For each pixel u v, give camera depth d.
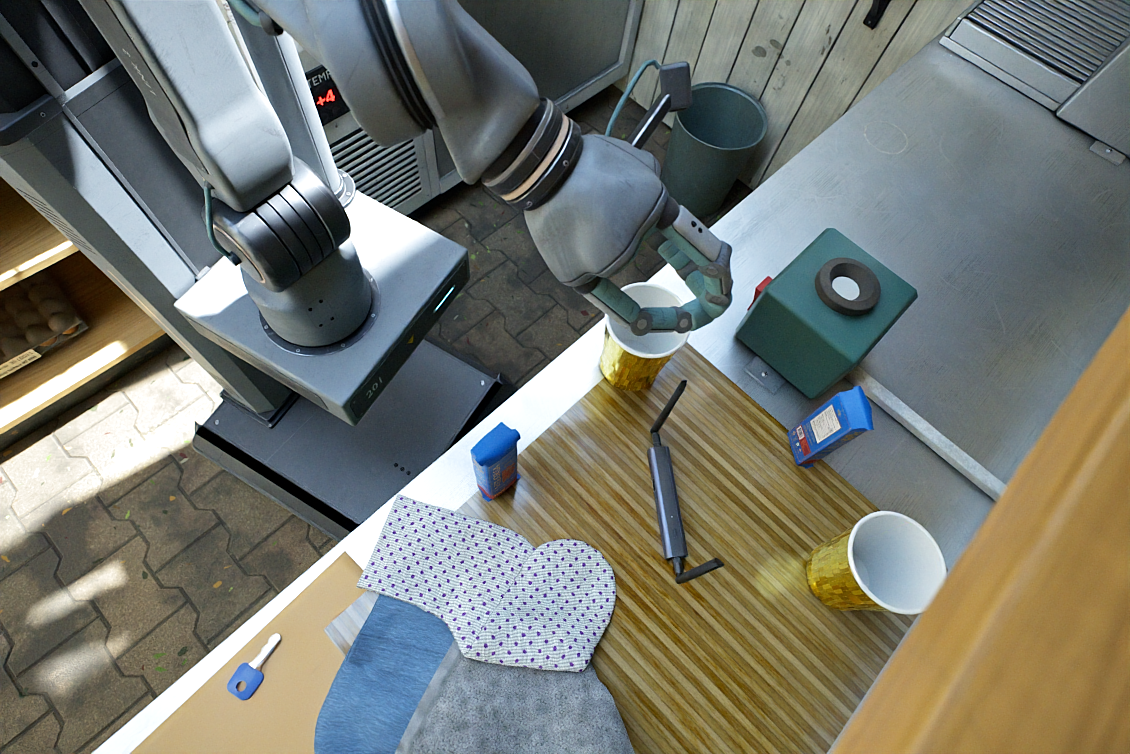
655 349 0.617
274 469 1.170
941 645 0.106
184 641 1.259
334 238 0.690
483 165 0.325
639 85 1.958
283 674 0.481
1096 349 0.685
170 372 1.504
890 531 0.504
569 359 0.623
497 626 0.481
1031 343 0.681
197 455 1.423
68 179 0.627
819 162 0.772
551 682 0.474
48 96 0.576
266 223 0.632
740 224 0.718
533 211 0.354
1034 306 0.703
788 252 0.706
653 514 0.561
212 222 0.627
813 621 0.532
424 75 0.279
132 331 1.412
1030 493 0.123
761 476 0.585
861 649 0.526
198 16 0.472
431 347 1.309
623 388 0.603
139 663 1.236
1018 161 0.804
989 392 0.649
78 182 0.637
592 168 0.336
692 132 1.812
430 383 1.273
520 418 0.591
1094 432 0.122
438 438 1.224
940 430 0.624
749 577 0.544
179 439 1.436
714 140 1.828
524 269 1.722
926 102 0.839
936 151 0.799
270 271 0.644
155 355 1.516
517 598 0.509
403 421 1.233
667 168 1.767
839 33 1.416
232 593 1.305
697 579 0.539
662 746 0.482
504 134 0.313
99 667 1.228
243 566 1.330
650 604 0.527
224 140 0.544
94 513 1.350
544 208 0.346
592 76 1.851
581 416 0.596
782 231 0.719
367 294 0.818
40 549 1.311
